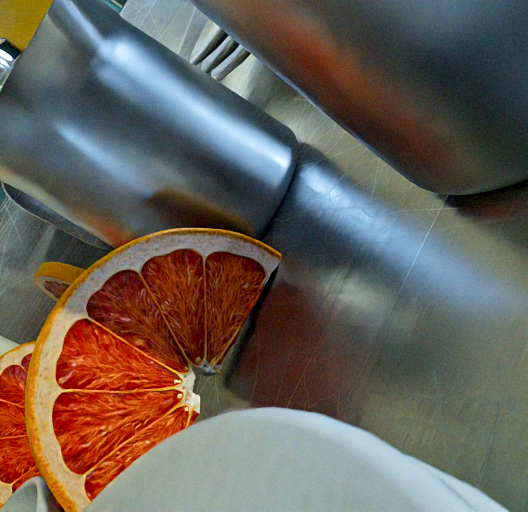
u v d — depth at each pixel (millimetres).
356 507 57
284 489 69
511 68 102
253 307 208
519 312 107
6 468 270
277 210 239
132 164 220
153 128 220
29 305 481
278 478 70
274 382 168
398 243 151
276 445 74
